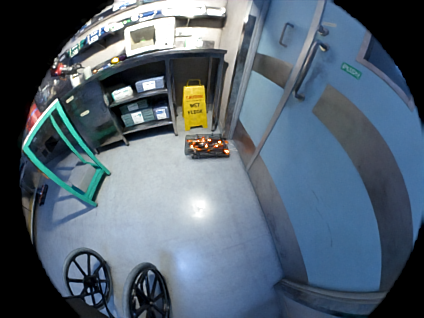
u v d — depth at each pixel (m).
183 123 1.363
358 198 0.229
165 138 1.195
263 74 0.562
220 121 1.282
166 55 0.506
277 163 0.674
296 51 0.284
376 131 0.134
